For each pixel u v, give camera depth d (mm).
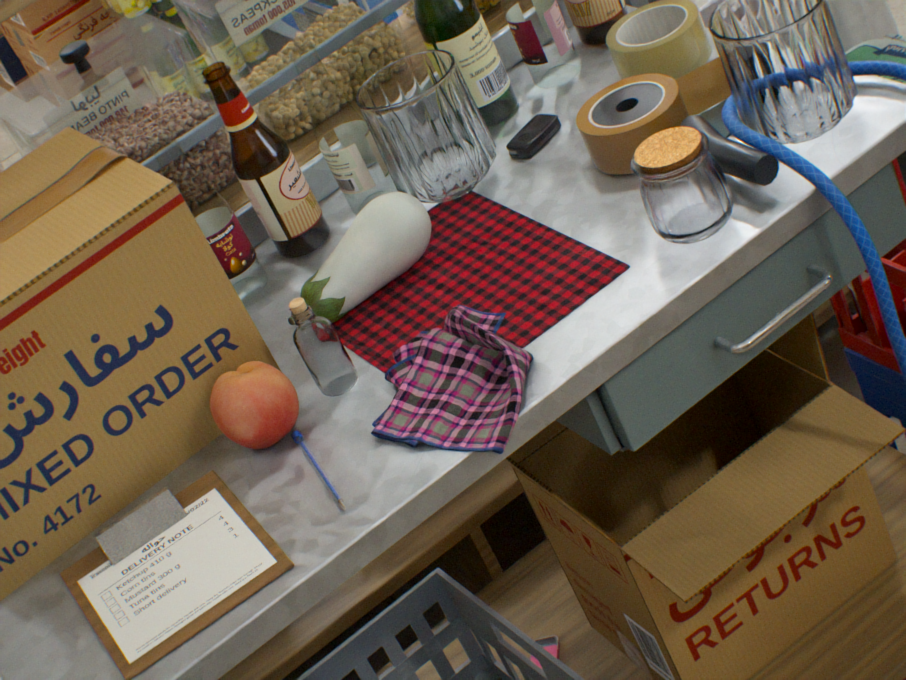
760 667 2102
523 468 1930
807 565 2083
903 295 2304
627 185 1860
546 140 1990
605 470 2185
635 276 1728
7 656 1647
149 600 1622
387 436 1680
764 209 1731
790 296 1768
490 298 1794
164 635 1575
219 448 1776
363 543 1588
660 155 1703
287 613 1571
